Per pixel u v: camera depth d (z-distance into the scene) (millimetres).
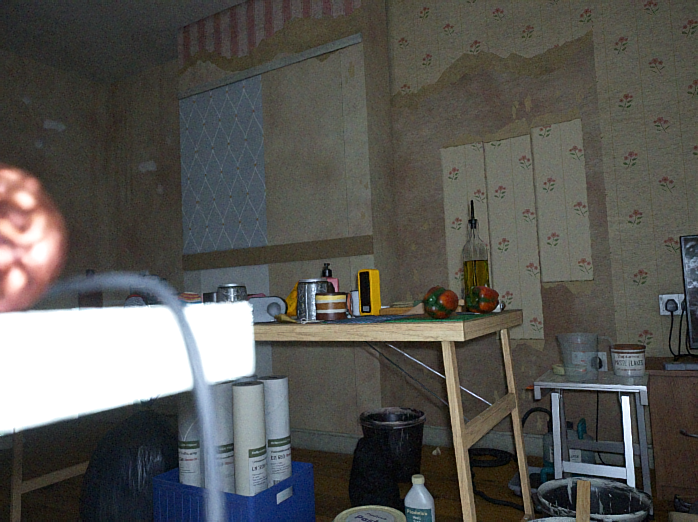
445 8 2897
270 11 3122
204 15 3364
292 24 3039
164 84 3999
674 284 2325
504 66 2727
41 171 3846
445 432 2802
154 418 1944
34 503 2260
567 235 2550
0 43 3594
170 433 1933
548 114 2612
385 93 2998
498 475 2333
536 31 2653
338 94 2869
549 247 2589
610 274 2453
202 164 3359
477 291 1421
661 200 2360
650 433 2352
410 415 2522
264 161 3109
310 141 2951
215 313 258
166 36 3606
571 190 2547
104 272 4221
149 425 1915
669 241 2340
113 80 4270
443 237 2862
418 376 2907
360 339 1260
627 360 1752
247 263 3134
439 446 2808
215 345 257
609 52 2484
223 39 3303
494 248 2722
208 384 221
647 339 2370
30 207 240
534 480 2174
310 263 2925
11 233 233
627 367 1752
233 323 269
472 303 1441
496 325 1361
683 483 1935
